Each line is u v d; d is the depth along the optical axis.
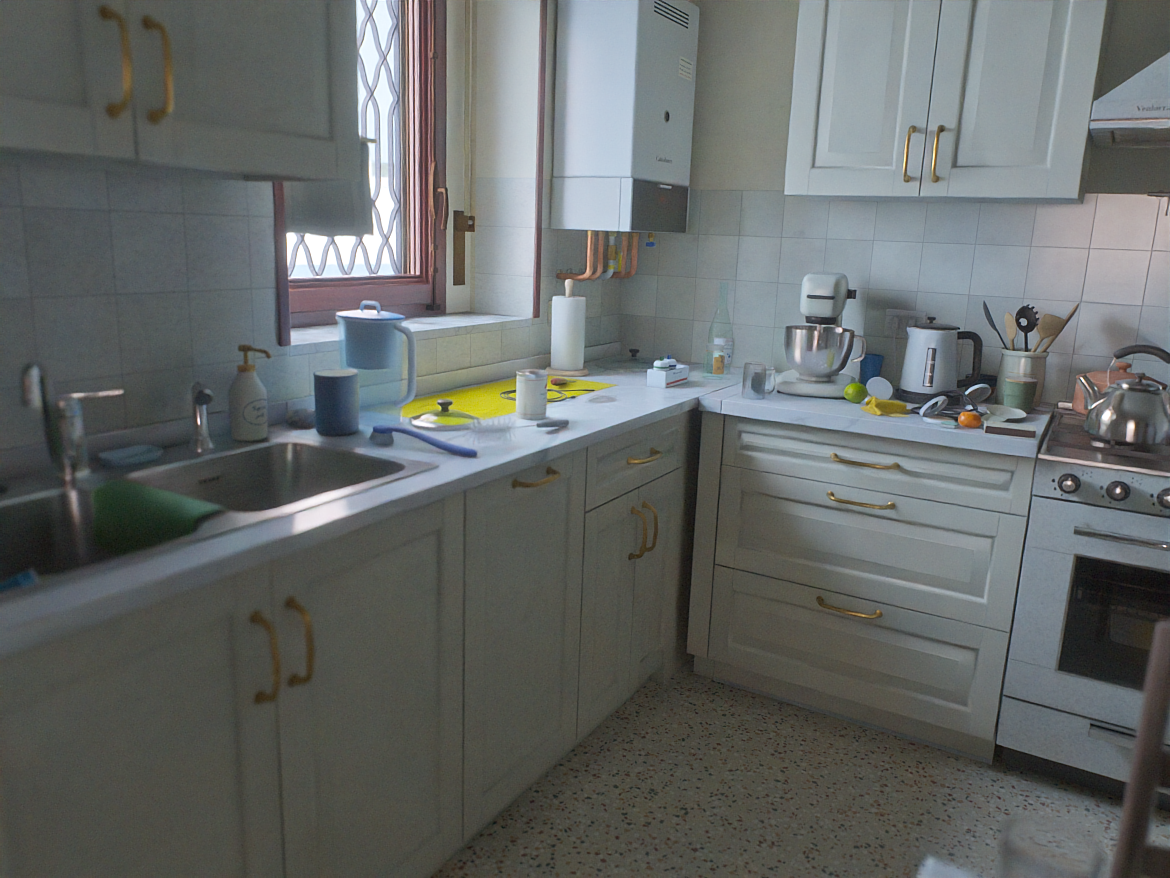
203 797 1.249
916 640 2.349
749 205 2.984
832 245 2.866
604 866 1.928
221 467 1.704
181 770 1.210
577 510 2.053
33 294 1.510
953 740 2.403
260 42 1.441
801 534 2.458
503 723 1.909
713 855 1.975
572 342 2.764
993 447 2.137
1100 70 2.277
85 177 1.557
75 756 1.075
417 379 2.354
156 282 1.699
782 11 2.822
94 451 1.621
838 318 2.717
